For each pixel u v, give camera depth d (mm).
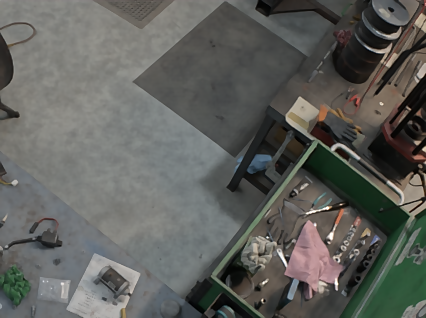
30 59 3976
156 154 3674
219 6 4208
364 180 2310
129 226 3478
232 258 2338
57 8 4176
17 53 3998
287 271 2308
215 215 3508
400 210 2259
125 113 3796
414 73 2855
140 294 2385
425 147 2424
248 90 3879
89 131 3739
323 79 2831
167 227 3476
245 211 3520
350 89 2811
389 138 2458
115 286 2324
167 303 2351
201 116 3785
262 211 2236
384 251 2270
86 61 3970
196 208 3526
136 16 4139
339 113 2604
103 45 4030
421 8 2477
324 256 2336
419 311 1588
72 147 3691
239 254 2241
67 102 3829
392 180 2596
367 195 2359
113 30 4089
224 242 3438
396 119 2502
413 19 2561
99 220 3492
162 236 3453
